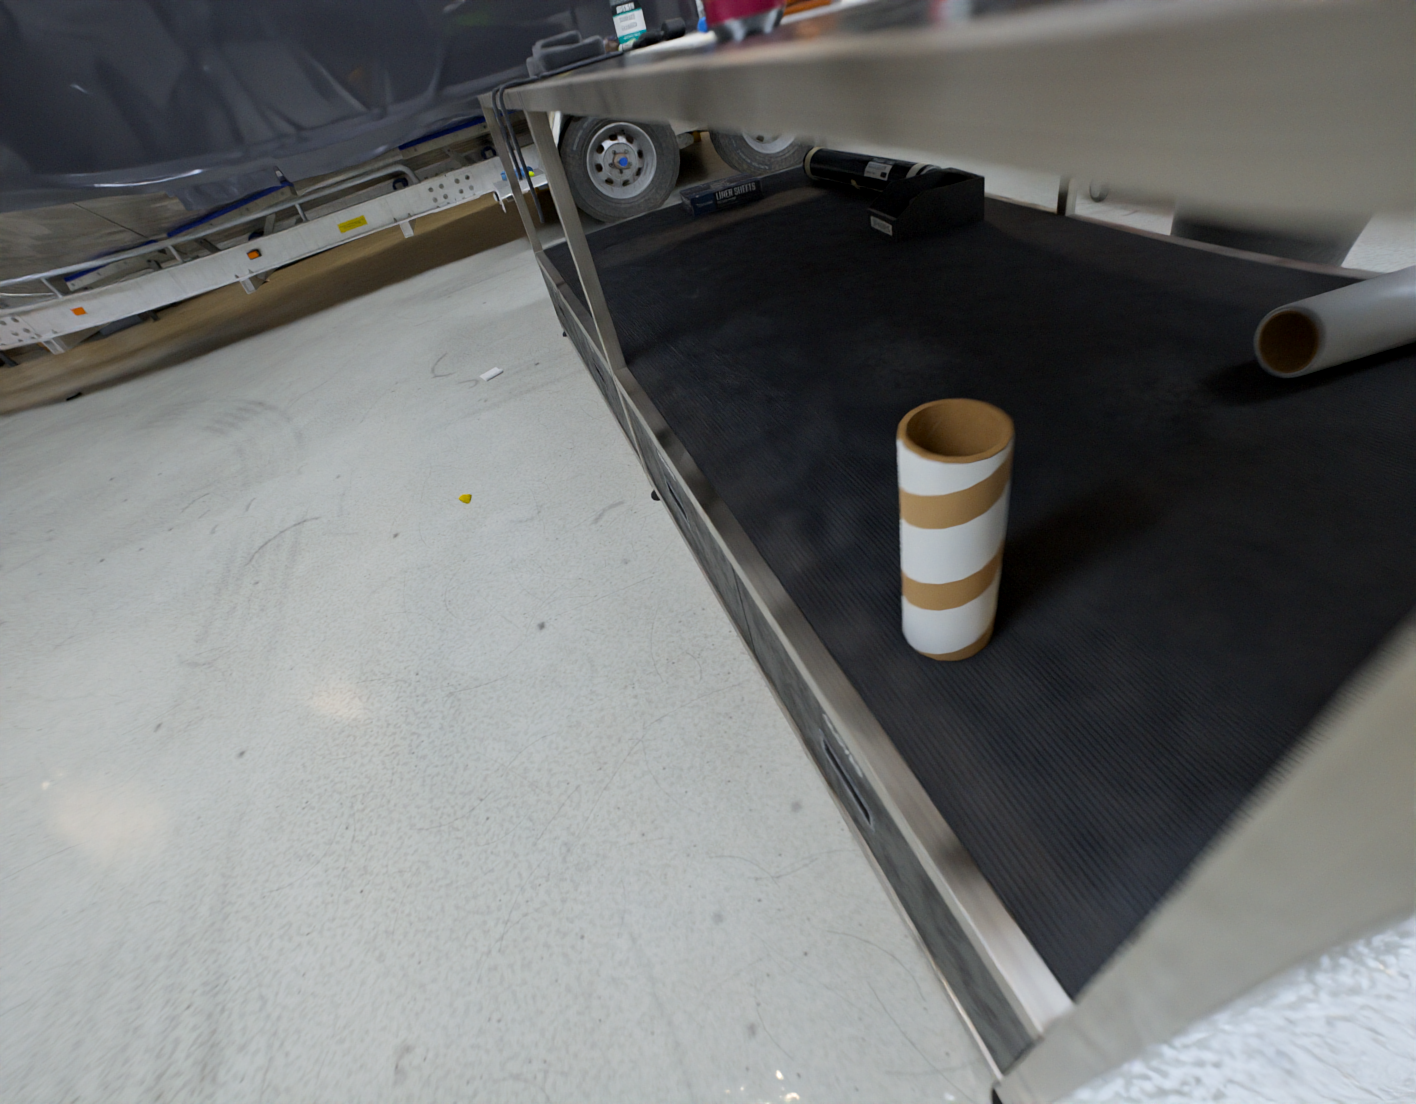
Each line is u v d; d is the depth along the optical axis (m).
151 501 2.195
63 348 3.237
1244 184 0.102
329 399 2.494
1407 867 0.123
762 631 0.814
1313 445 0.689
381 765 1.061
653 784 0.932
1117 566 0.633
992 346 1.007
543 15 2.685
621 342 1.333
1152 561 0.626
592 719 1.043
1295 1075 0.552
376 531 1.631
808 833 0.827
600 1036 0.694
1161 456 0.735
